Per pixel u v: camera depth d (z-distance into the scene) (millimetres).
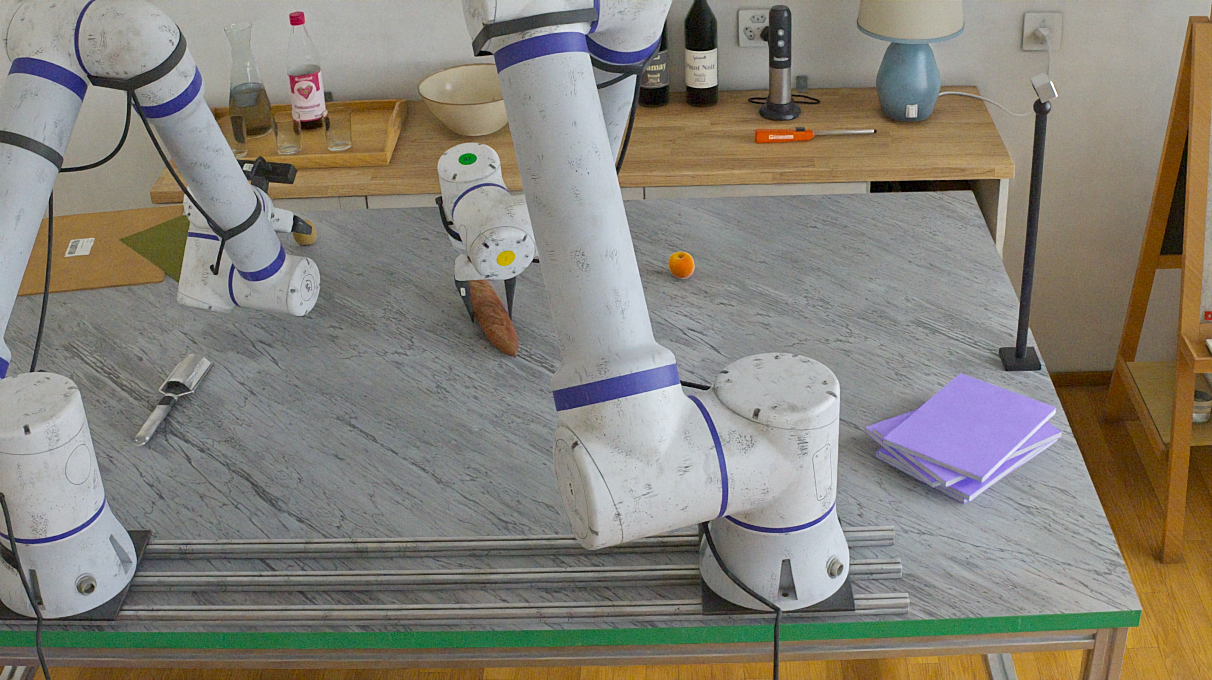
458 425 2516
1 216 2173
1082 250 3837
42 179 2219
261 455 2466
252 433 2522
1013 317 2726
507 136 3488
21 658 2152
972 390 2446
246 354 2741
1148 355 3976
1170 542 3364
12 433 1977
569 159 1939
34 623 2121
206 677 3217
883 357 2632
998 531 2210
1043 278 3879
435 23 3613
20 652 2160
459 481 2383
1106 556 2145
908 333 2696
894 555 2177
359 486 2383
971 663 3147
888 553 2182
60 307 2926
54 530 2055
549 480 2375
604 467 1897
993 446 2311
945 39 3309
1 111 2216
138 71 2229
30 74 2223
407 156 3421
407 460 2437
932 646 2095
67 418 2018
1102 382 4006
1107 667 2120
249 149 3486
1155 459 3719
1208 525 3484
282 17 3616
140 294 2955
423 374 2656
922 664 3154
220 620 2108
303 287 2670
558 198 1940
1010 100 3653
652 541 2202
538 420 2518
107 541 2127
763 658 2108
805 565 2037
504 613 2083
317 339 2775
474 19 1984
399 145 3476
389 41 3638
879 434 2378
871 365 2612
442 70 3585
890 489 2311
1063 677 3092
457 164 2535
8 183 2183
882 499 2291
